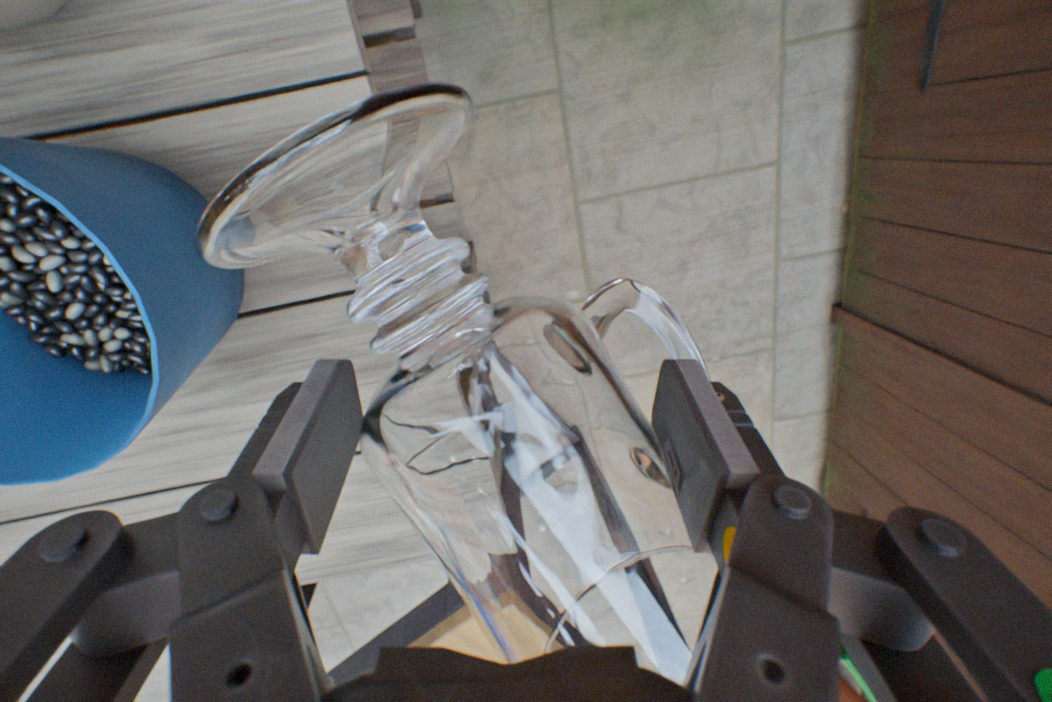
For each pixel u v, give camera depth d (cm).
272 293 28.1
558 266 115.7
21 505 32.6
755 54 100.3
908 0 84.5
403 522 35.2
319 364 10.9
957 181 81.8
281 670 5.1
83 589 6.6
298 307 28.5
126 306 25.4
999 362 80.9
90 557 6.8
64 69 23.3
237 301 27.0
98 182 19.1
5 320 25.5
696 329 124.2
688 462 9.8
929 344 93.5
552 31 96.8
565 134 104.4
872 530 7.8
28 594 6.4
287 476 8.2
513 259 114.3
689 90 102.2
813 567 6.7
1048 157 68.7
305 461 8.8
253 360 29.6
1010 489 83.7
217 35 23.1
